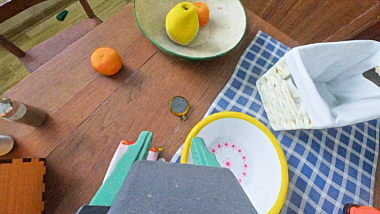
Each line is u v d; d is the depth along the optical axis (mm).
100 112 338
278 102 352
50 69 352
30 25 1175
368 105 309
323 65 348
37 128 310
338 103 397
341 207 346
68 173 293
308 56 305
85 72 362
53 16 1251
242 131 343
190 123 359
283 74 318
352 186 366
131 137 330
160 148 323
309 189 348
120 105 349
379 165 396
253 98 405
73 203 279
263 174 323
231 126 340
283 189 293
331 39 1118
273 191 297
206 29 451
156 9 429
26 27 1162
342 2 946
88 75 361
